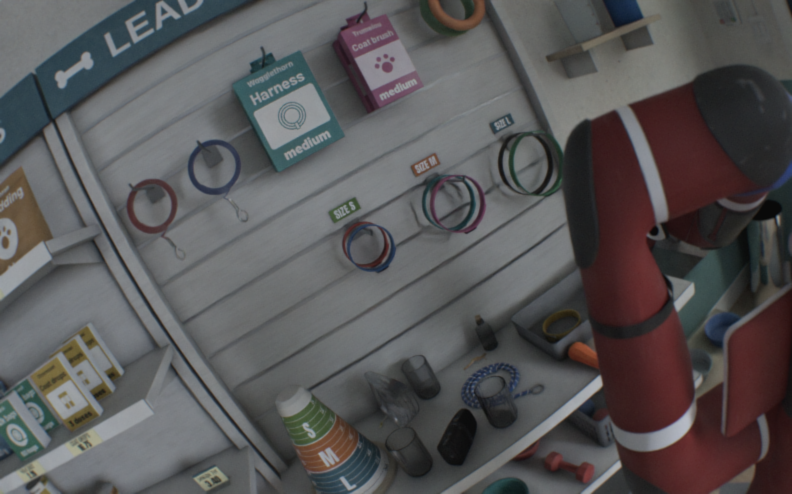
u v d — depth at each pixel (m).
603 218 0.314
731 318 1.345
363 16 0.851
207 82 0.872
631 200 0.297
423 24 0.989
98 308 0.862
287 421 0.791
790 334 0.287
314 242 0.991
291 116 0.827
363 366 1.066
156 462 0.942
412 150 1.026
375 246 1.033
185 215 0.900
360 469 0.807
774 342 0.290
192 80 0.861
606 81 1.212
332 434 0.803
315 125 0.843
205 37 0.853
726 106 0.241
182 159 0.881
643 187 0.289
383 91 0.871
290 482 0.952
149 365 0.803
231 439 0.956
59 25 0.760
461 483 0.745
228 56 0.876
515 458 1.066
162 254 0.895
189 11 0.785
